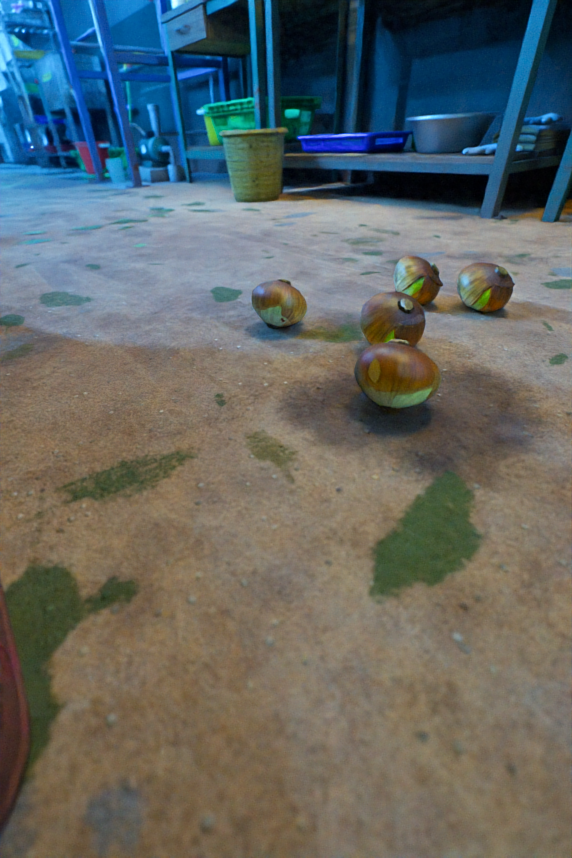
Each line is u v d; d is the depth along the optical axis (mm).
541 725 189
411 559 264
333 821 165
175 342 558
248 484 326
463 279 585
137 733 192
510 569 254
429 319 592
